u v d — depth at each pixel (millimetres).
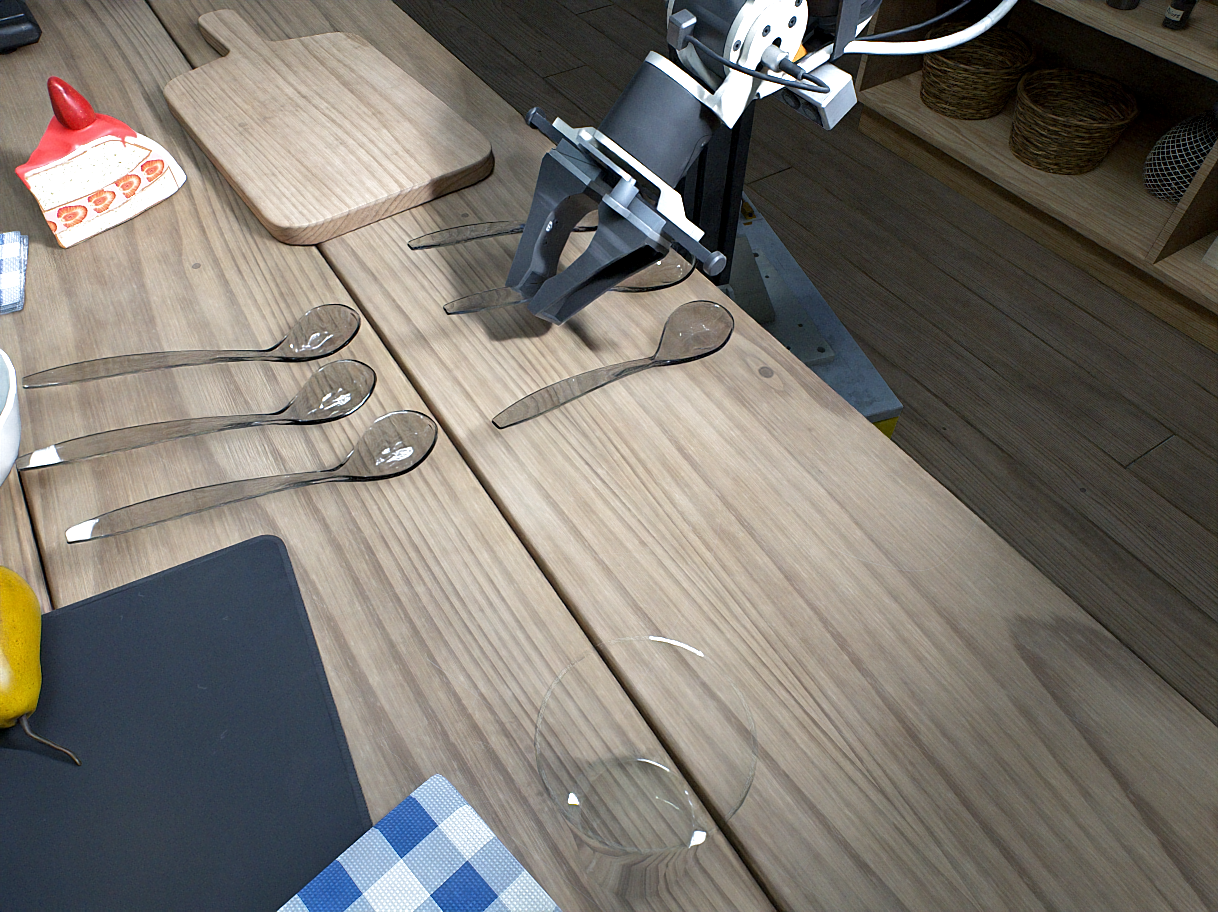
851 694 385
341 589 420
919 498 457
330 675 391
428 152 646
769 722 376
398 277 578
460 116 682
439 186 630
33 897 327
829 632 405
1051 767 364
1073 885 334
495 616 410
